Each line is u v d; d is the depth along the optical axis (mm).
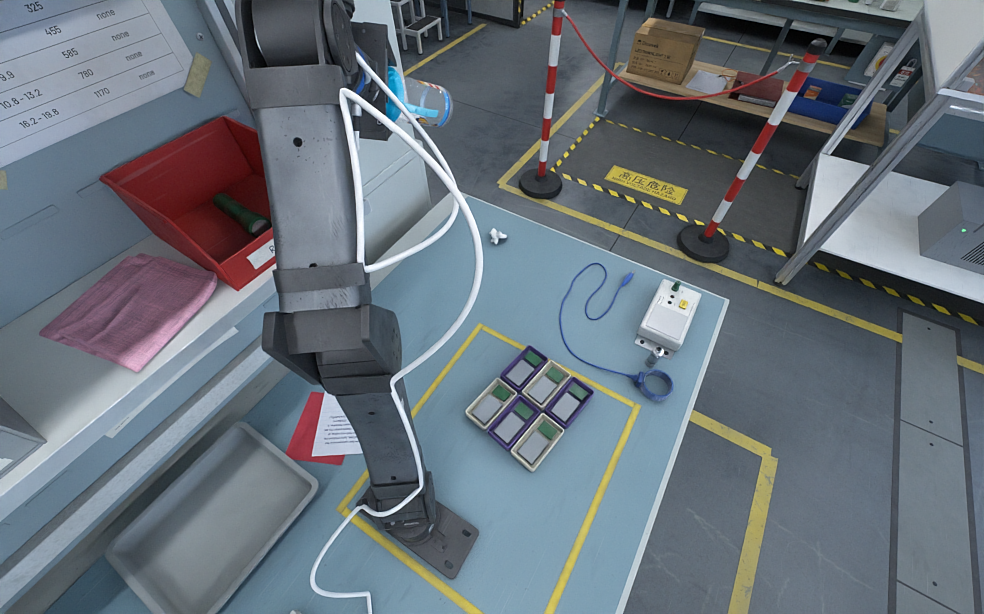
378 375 365
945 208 1680
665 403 738
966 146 1963
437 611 559
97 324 412
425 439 699
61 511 546
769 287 1905
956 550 1275
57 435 350
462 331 830
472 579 580
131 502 642
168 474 667
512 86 3061
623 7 2311
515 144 2605
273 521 620
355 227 308
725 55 3383
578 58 3345
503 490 651
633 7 4024
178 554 595
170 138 472
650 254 2032
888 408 1554
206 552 596
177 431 629
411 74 3173
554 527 620
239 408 735
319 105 282
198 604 560
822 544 1286
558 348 807
